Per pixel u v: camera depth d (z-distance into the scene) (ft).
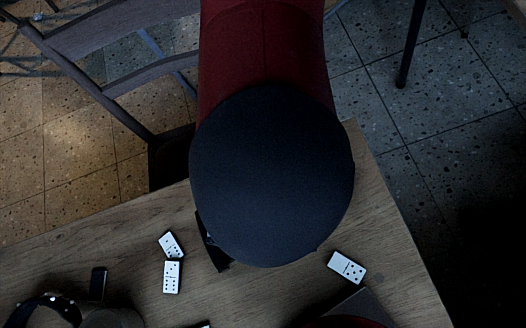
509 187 3.653
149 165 3.144
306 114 0.523
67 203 5.075
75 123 5.588
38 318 1.818
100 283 1.767
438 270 3.557
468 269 3.493
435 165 3.923
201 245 1.725
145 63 5.647
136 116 5.309
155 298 1.691
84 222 1.952
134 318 1.614
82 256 1.879
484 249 3.517
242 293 1.593
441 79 4.255
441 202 3.773
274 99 0.525
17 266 1.966
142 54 5.736
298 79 0.573
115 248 1.844
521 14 1.721
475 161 3.828
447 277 3.516
